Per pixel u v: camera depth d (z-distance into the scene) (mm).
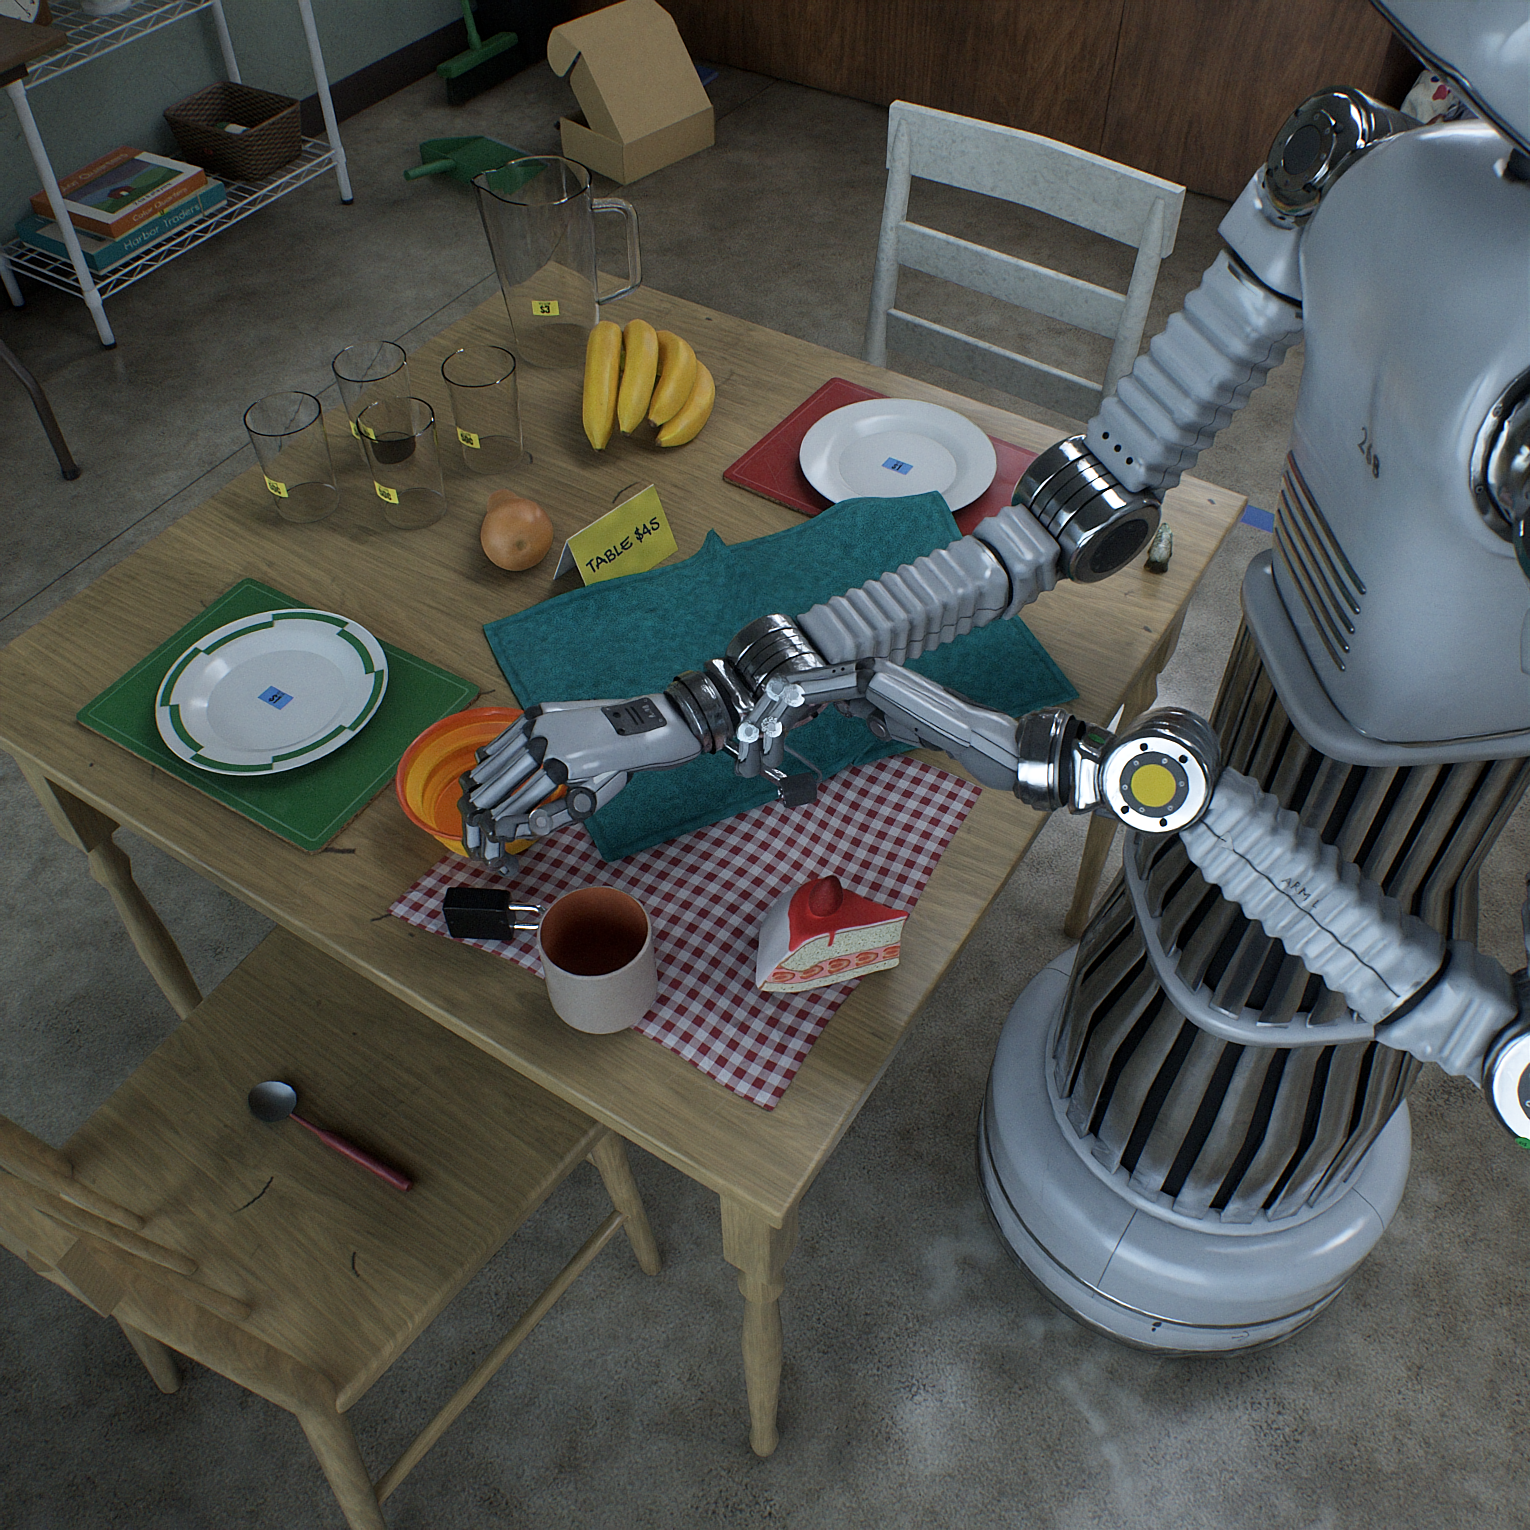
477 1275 1676
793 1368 1604
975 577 1124
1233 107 3222
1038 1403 1577
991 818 1168
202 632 1307
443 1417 1390
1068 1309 1598
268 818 1162
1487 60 654
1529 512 741
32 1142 1223
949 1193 1743
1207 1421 1561
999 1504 1507
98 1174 1280
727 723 1066
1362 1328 1627
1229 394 1066
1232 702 1161
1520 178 782
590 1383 1593
